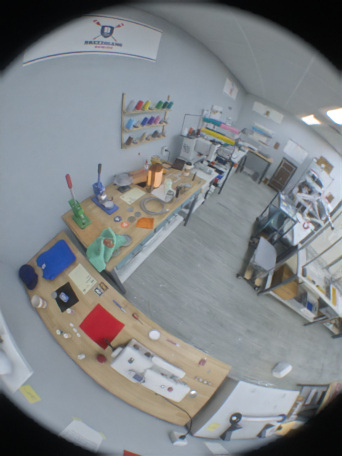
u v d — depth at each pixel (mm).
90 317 750
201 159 1893
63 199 960
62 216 1003
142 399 457
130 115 976
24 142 419
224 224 2530
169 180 1299
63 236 1056
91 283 893
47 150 604
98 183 988
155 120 1168
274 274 1758
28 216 714
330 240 1034
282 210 1692
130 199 1236
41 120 428
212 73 1186
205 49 713
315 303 1435
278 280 1563
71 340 612
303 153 2697
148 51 499
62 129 601
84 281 888
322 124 1167
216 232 2380
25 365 113
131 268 1616
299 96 873
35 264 839
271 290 1536
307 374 772
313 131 2014
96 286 888
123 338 719
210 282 1832
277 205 3457
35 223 801
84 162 941
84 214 1020
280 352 1203
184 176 1609
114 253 910
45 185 741
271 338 1366
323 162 1863
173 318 1487
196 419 355
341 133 737
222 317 1554
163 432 214
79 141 779
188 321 1486
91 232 952
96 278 924
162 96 1050
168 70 801
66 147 720
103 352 628
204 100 1599
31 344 333
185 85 1115
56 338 579
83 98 549
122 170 1385
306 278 1073
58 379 273
